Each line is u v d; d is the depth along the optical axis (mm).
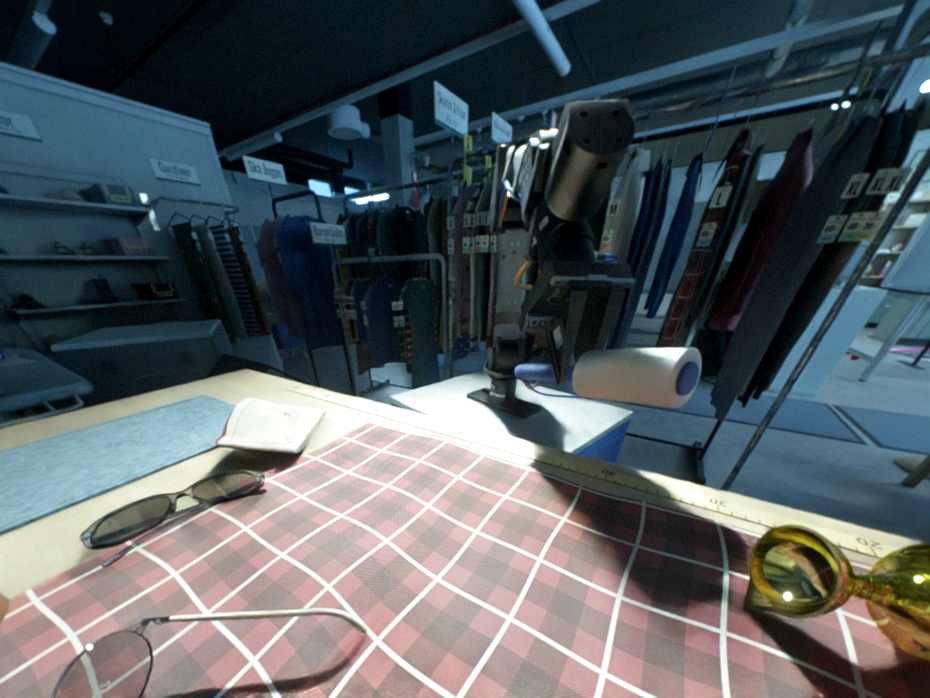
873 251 869
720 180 828
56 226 2183
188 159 2635
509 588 226
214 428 466
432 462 375
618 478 337
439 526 282
